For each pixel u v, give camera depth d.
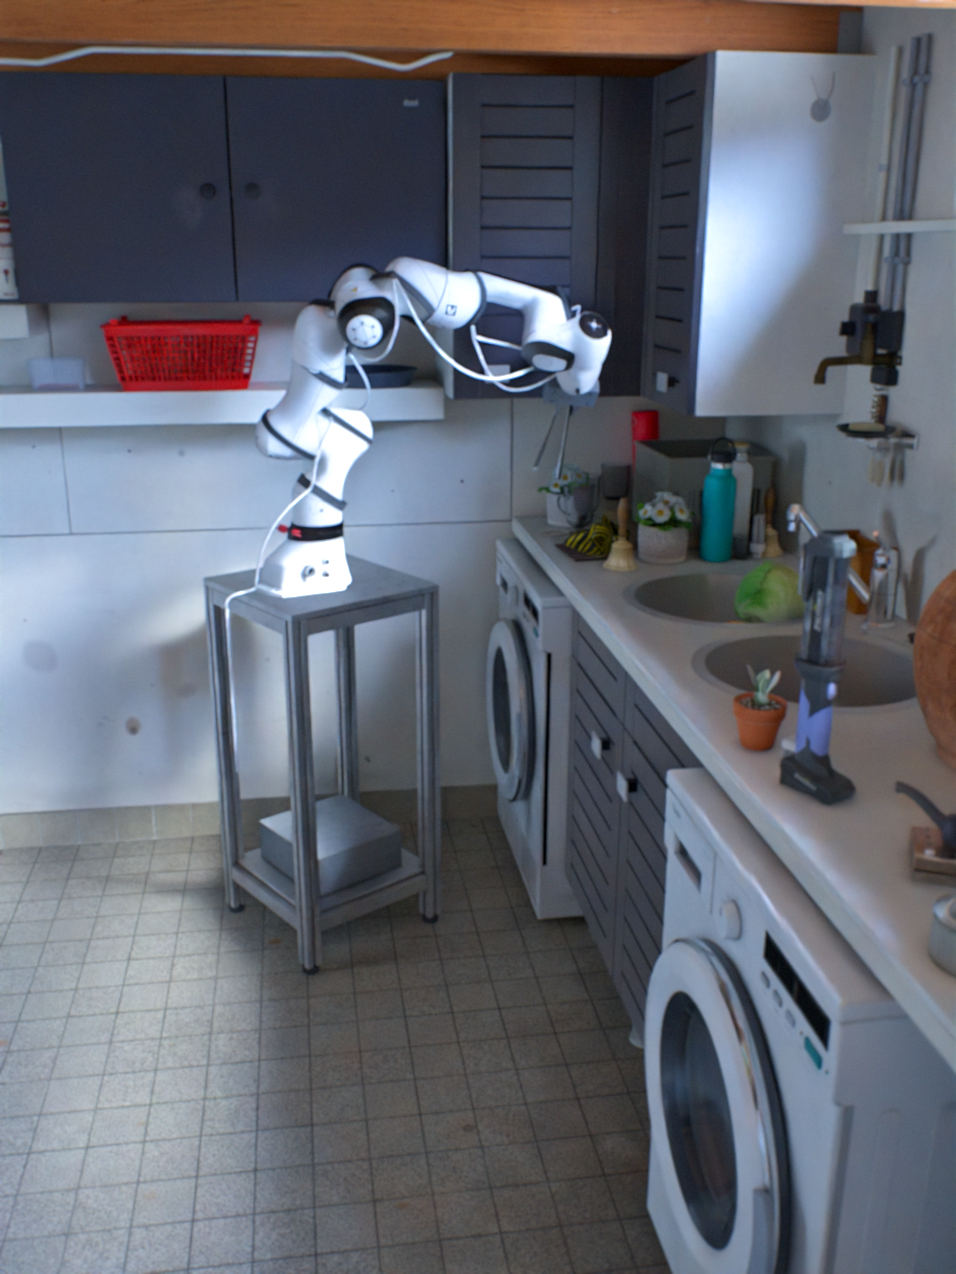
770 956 1.401
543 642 2.693
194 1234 2.001
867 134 2.370
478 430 3.142
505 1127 2.250
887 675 2.137
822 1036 1.265
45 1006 2.609
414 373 2.918
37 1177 2.124
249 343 2.988
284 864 2.858
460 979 2.711
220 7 2.201
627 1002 2.335
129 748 3.272
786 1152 1.423
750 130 2.334
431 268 2.349
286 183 2.608
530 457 3.186
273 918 2.958
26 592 3.098
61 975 2.721
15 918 2.955
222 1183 2.112
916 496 2.258
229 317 2.961
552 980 2.707
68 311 2.901
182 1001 2.628
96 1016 2.575
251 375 3.012
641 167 2.661
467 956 2.800
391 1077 2.386
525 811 3.017
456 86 2.552
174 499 3.080
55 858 3.249
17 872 3.175
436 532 3.212
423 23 2.261
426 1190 2.097
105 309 2.912
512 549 3.099
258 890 2.836
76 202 2.557
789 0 1.839
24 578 3.086
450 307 2.362
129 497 3.061
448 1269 1.933
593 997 2.646
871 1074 1.252
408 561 3.225
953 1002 1.128
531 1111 2.292
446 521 3.206
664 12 2.318
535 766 2.857
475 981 2.703
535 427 3.163
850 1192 1.300
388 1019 2.568
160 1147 2.197
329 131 2.588
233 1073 2.397
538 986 2.687
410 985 2.688
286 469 3.099
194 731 3.285
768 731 1.683
